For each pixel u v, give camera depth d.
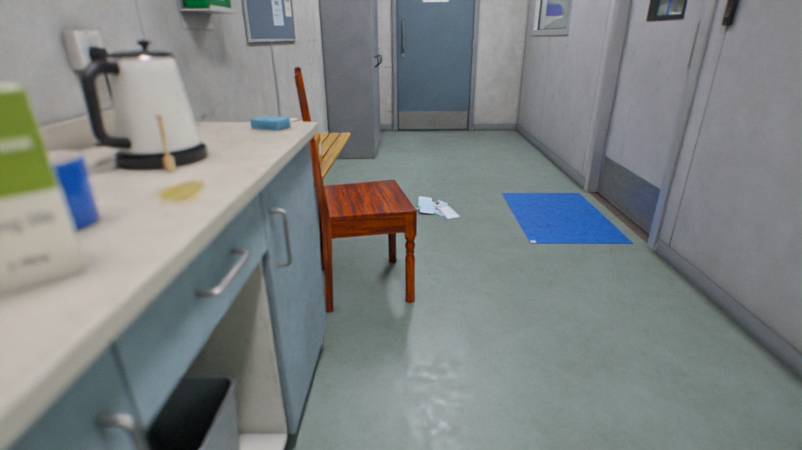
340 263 2.355
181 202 0.704
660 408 1.422
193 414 1.018
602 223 2.820
